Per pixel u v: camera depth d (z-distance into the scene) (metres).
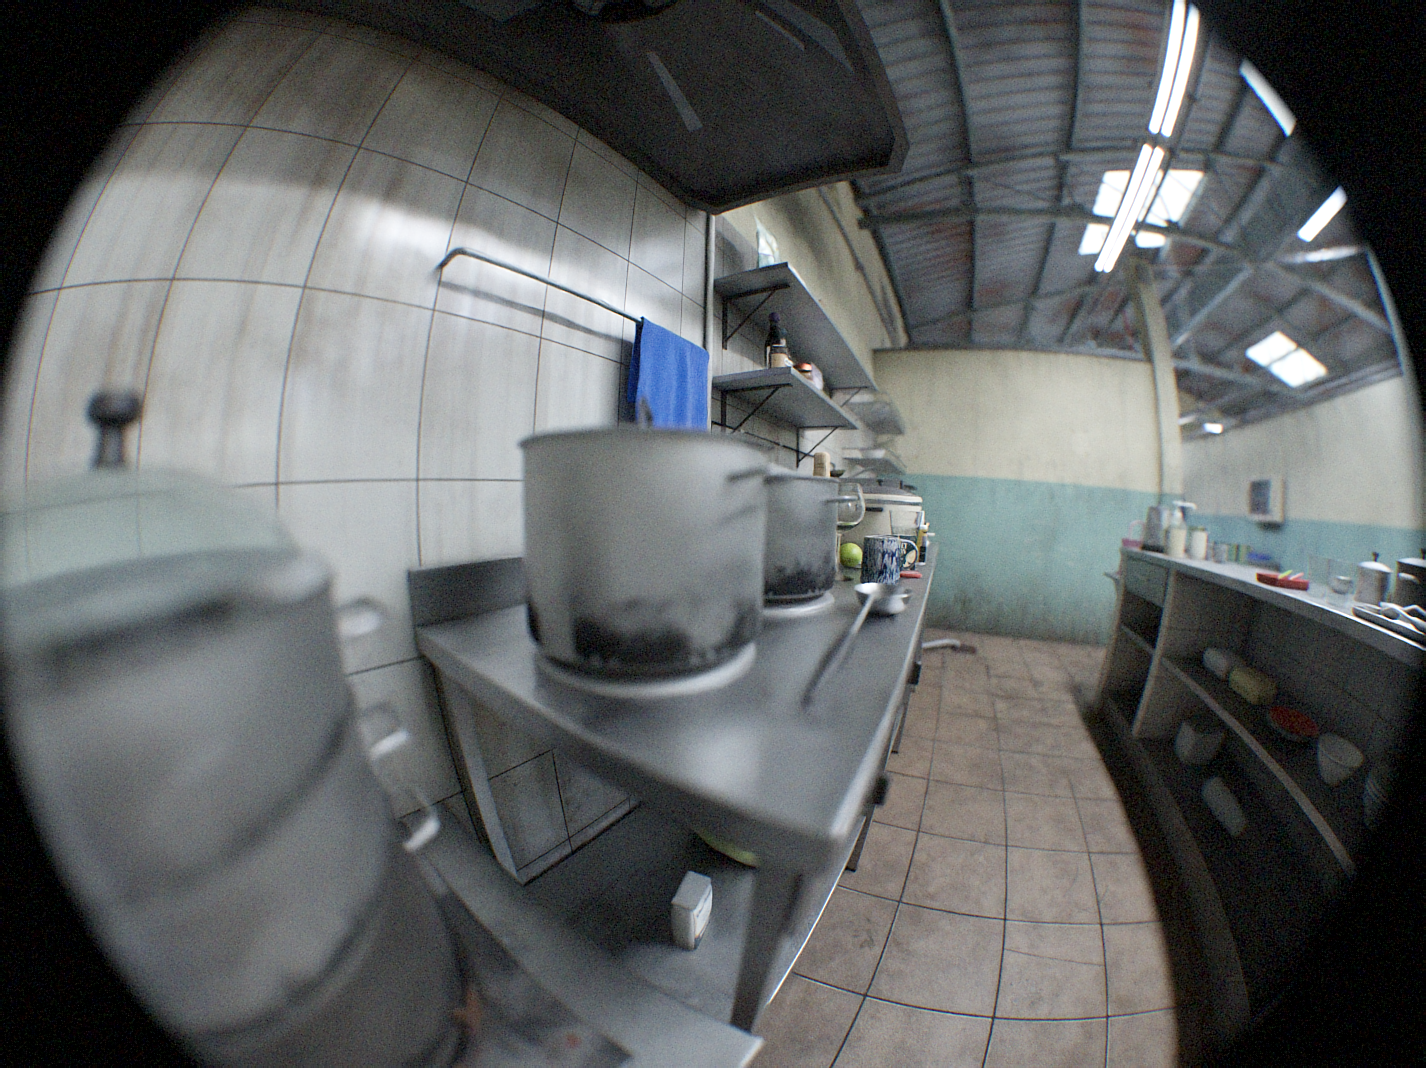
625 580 0.327
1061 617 2.449
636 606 0.330
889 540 0.791
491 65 0.313
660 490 0.322
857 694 0.343
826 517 0.628
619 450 0.314
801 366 1.269
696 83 0.554
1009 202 2.641
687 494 0.330
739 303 1.106
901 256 3.897
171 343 0.137
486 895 0.342
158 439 0.153
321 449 0.348
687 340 0.861
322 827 0.101
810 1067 0.321
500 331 0.542
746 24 0.374
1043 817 0.878
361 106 0.203
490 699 0.356
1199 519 2.888
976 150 2.017
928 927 0.621
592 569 0.327
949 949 0.538
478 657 0.396
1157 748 0.828
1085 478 2.262
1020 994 0.341
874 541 0.804
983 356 2.594
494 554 0.589
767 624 0.562
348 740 0.149
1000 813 0.963
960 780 1.185
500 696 0.342
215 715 0.063
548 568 0.345
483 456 0.556
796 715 0.310
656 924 0.548
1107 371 2.013
